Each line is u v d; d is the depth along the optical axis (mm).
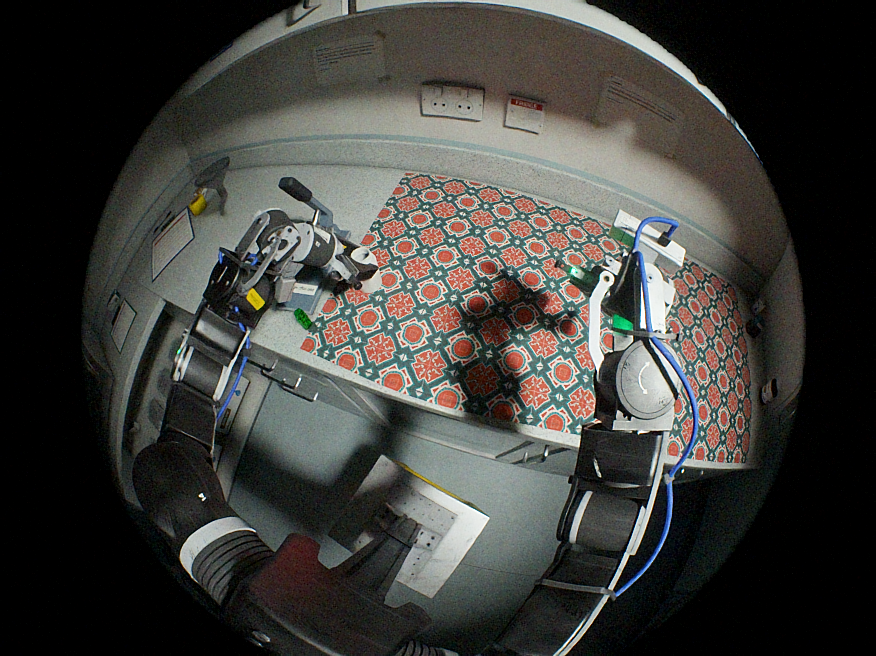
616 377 200
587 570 179
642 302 205
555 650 100
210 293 295
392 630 130
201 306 294
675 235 616
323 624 99
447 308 553
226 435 1155
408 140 696
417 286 575
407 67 493
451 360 508
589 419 457
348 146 721
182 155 778
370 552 353
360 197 707
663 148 451
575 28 276
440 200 691
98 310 501
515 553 1060
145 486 110
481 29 361
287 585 122
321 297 569
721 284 599
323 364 506
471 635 848
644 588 849
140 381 875
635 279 209
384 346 520
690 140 383
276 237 311
